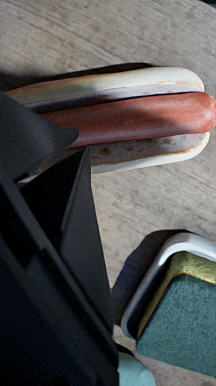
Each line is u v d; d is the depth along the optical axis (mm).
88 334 67
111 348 69
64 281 66
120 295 264
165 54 198
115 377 68
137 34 196
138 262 251
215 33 189
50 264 65
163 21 191
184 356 231
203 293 210
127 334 254
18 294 51
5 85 217
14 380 56
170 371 288
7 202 60
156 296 235
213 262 234
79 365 55
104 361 67
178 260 228
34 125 90
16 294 51
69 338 56
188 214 232
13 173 66
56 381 57
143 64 202
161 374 291
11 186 63
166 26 192
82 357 57
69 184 103
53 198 99
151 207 234
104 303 78
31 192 118
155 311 222
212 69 197
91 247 88
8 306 52
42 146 89
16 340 54
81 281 72
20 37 205
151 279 233
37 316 52
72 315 65
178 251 239
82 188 105
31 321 52
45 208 95
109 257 252
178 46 195
